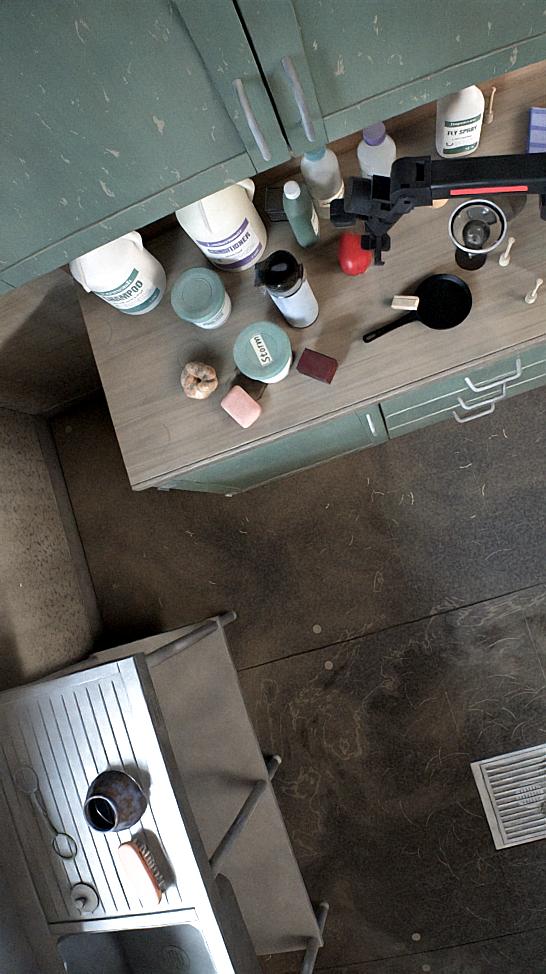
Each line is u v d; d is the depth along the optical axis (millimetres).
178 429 1398
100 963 1513
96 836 1401
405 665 2102
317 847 2134
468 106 1111
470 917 1989
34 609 2014
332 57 673
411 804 2066
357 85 734
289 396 1340
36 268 902
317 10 597
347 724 2137
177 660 2077
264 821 1972
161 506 2356
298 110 743
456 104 1111
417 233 1293
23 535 2094
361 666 2138
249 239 1276
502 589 2040
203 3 543
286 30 607
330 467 2206
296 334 1344
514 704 2007
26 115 617
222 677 2035
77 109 634
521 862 1963
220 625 2050
